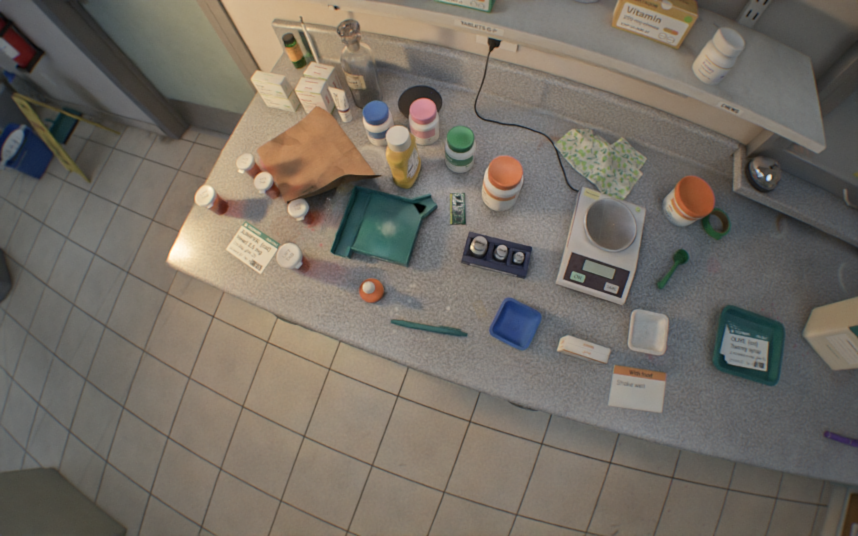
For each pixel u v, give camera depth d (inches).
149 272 69.47
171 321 66.28
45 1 39.60
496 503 55.04
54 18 42.87
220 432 60.01
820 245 28.98
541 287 29.52
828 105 19.58
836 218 25.76
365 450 58.56
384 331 29.14
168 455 58.81
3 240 74.58
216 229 32.38
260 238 31.86
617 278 27.98
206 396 61.95
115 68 56.64
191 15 42.87
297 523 55.10
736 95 17.31
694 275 29.04
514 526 53.70
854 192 24.79
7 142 71.89
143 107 66.84
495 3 19.63
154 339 65.36
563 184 31.97
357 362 62.88
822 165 24.93
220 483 57.28
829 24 16.02
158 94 67.87
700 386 26.40
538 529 53.29
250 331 65.16
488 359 28.15
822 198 26.39
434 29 30.67
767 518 49.57
